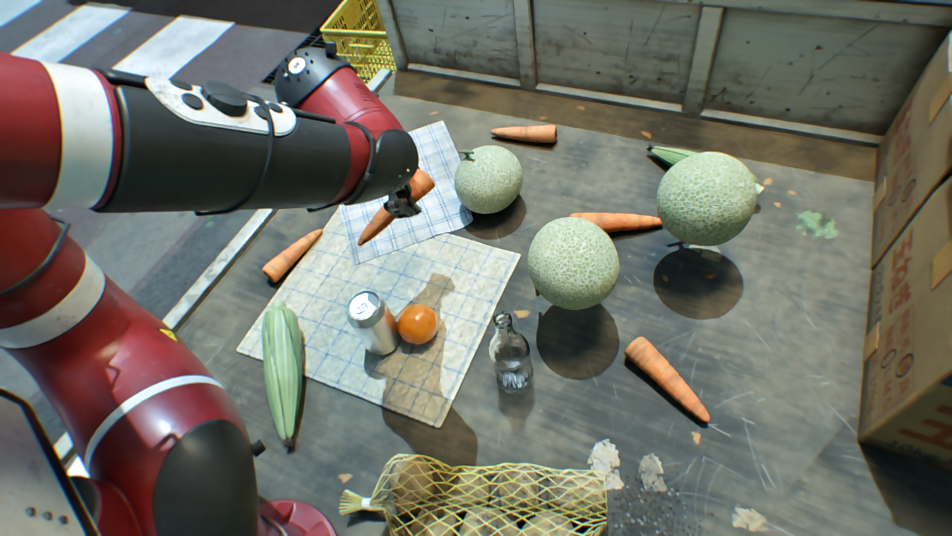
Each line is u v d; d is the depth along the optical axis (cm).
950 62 79.7
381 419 86.4
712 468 75.1
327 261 107.6
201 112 36.2
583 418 81.9
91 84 31.7
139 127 32.7
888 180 92.7
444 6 125.5
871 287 87.2
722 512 71.7
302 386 91.9
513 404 84.8
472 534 69.5
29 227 46.2
